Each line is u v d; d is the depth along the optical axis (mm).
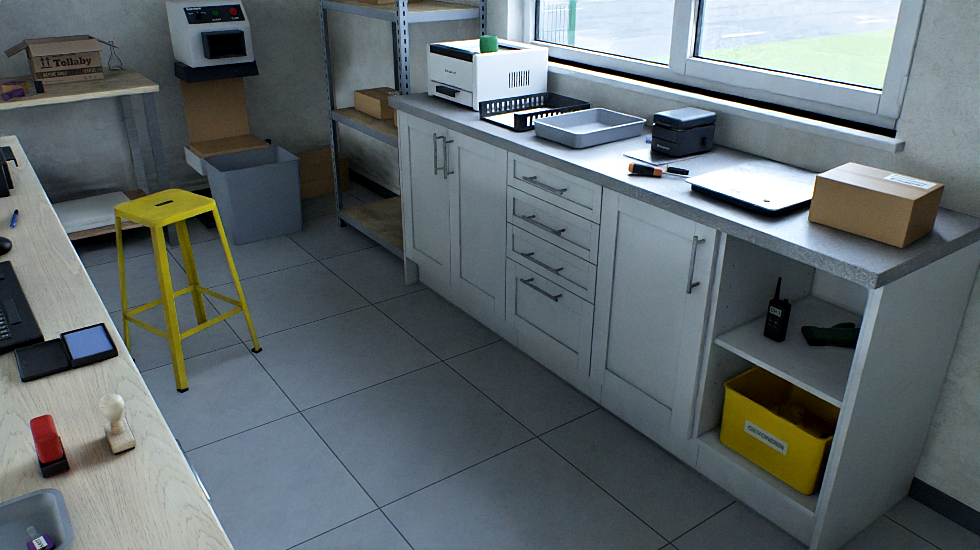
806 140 2283
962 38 1857
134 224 3880
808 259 1740
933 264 1769
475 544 2104
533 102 3131
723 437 2237
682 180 2187
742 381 2236
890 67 2083
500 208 2798
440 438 2539
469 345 3100
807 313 2268
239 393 2771
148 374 2882
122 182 4390
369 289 3568
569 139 2493
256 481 2334
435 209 3216
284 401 2728
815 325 2200
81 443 1033
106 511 913
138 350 3044
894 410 1956
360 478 2352
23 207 1895
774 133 2369
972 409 2067
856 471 1948
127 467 988
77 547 859
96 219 3820
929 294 1819
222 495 2274
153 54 4245
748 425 2141
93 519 900
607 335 2472
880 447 1992
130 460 1002
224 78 4121
